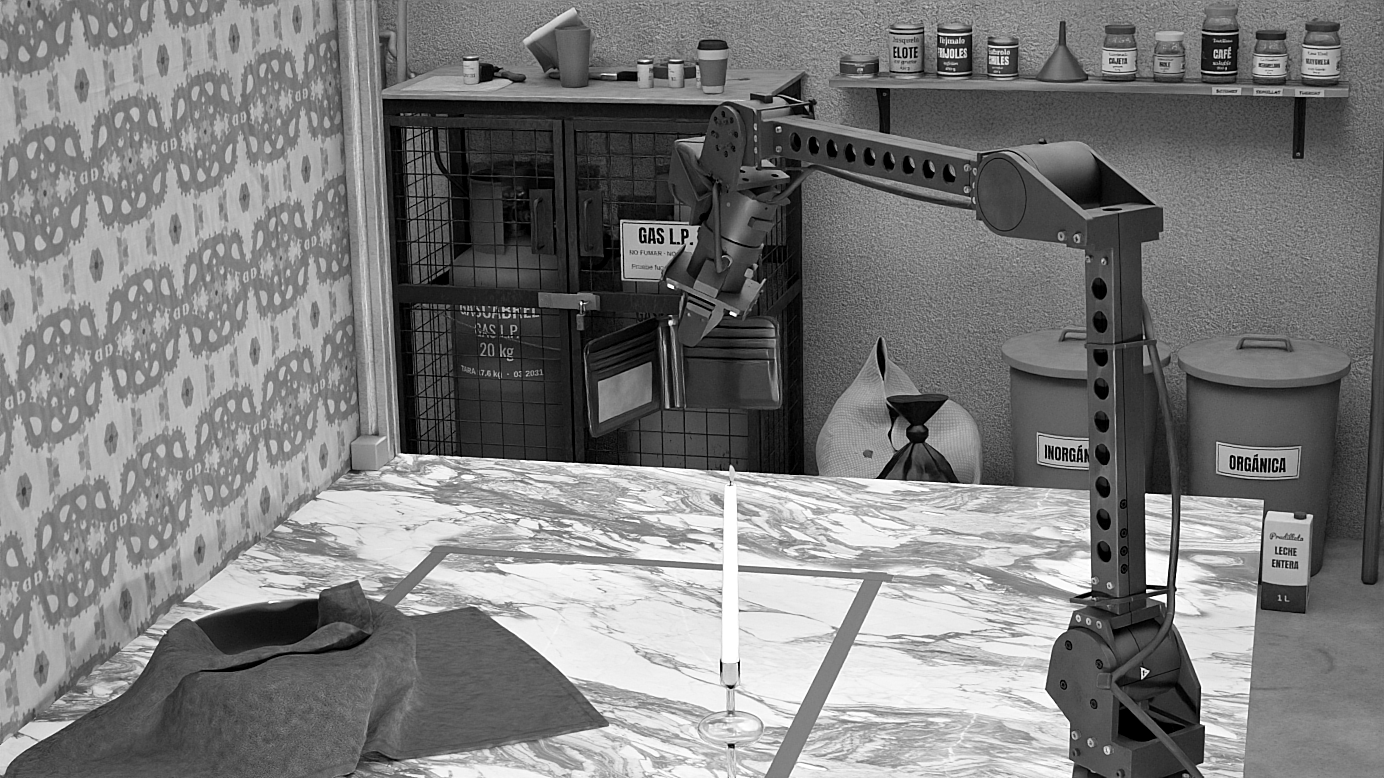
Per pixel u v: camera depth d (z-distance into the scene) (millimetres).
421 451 5584
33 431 2344
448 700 2386
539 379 5467
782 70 5467
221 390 2756
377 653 2307
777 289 5374
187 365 2668
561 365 5304
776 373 2378
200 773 2225
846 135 2169
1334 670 4679
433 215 5589
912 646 2511
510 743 2288
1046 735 2284
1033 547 2801
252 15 2791
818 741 2282
